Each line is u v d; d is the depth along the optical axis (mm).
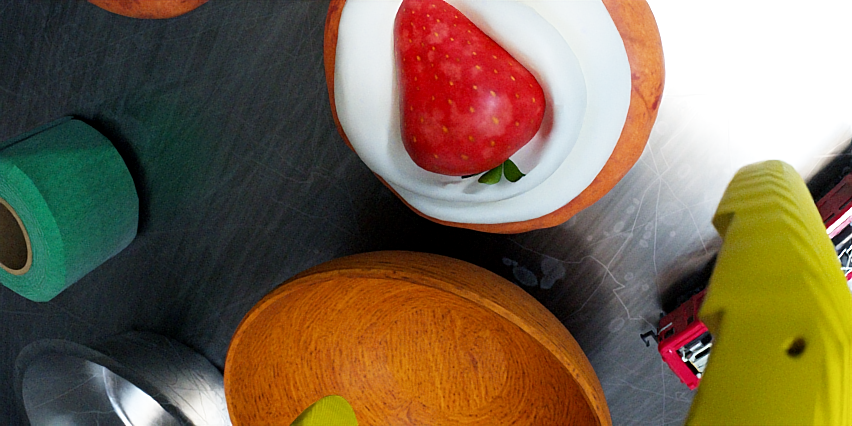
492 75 98
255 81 200
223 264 242
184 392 239
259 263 234
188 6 147
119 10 152
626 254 174
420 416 222
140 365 239
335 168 202
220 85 206
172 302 265
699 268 166
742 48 135
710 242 161
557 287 189
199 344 270
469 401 212
